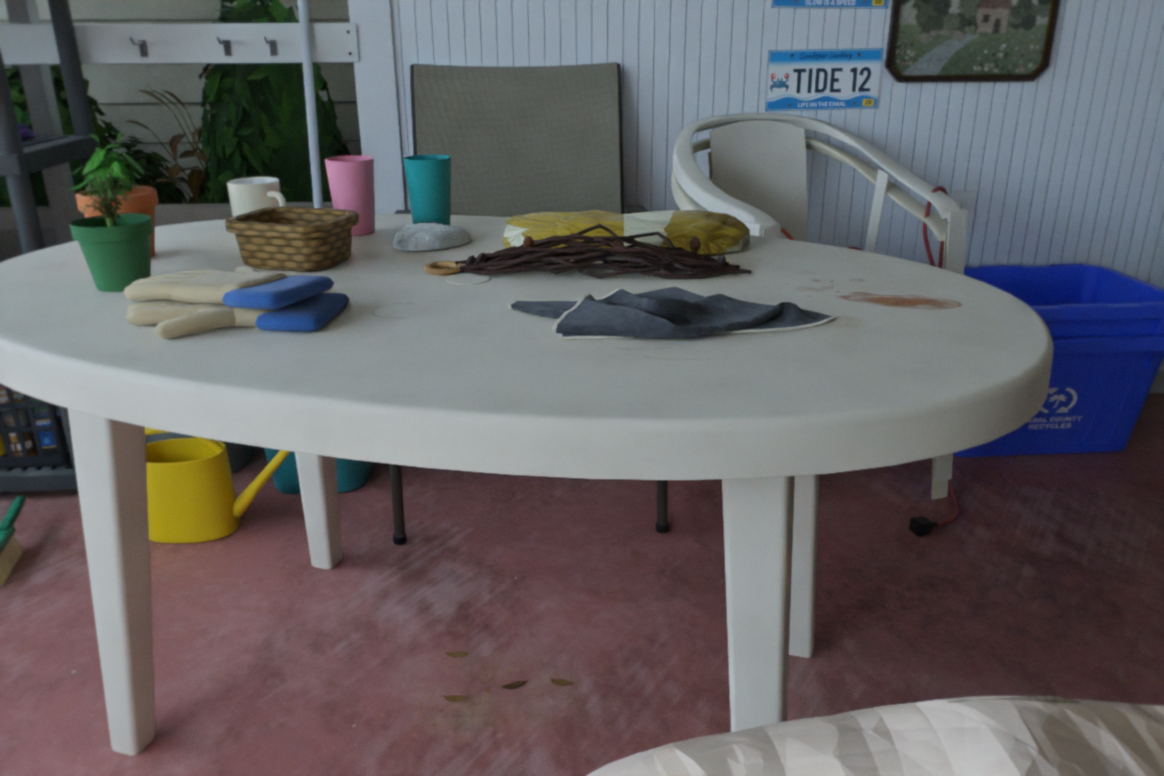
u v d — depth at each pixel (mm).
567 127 2318
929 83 2421
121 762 1402
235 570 1902
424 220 1557
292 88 2591
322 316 1065
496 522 2084
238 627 1719
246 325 1069
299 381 909
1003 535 2022
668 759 475
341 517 2108
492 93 2299
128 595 1323
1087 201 2575
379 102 2317
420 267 1348
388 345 1013
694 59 2351
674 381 906
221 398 899
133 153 2887
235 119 2520
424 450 852
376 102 2317
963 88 2433
